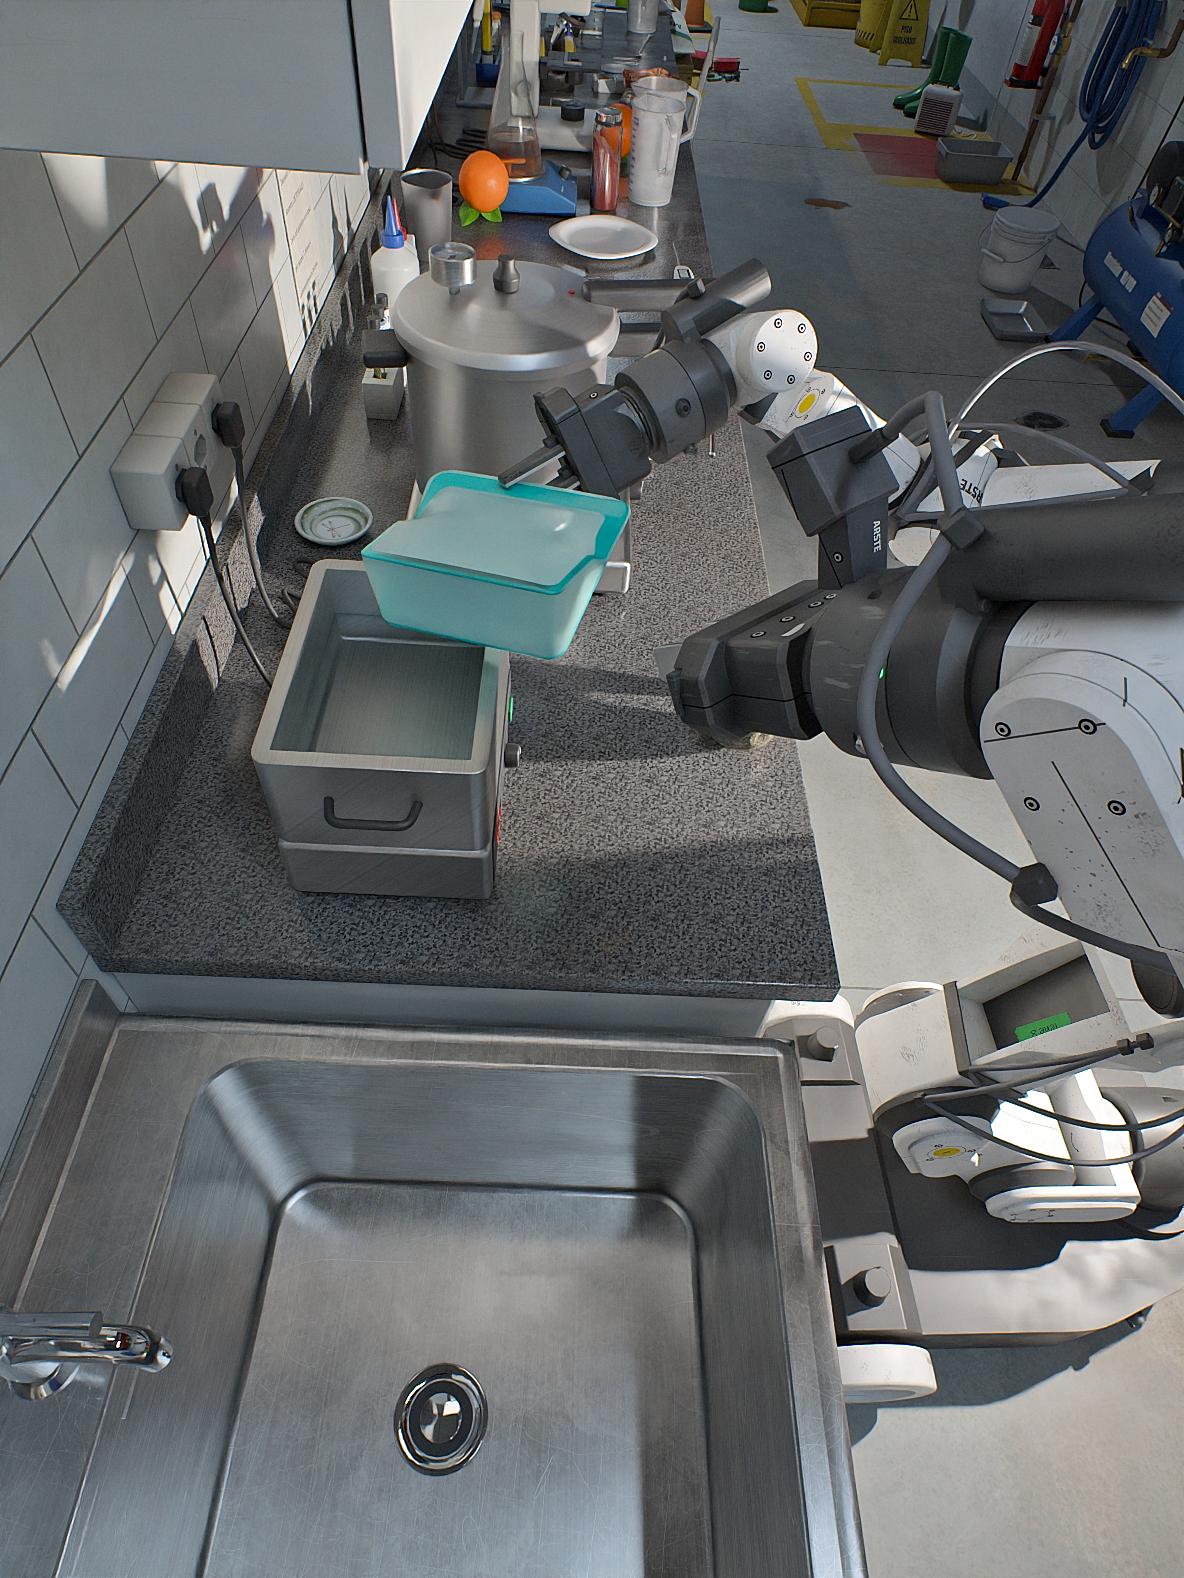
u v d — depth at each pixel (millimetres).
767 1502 699
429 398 985
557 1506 857
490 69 2478
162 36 410
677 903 857
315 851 777
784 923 850
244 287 1083
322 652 842
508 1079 825
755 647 435
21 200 643
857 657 387
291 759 694
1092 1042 929
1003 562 332
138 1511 693
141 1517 698
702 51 5902
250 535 983
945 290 4014
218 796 905
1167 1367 1432
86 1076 765
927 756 381
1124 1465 1348
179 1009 887
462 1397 906
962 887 1991
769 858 896
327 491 1244
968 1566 1265
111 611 801
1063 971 1023
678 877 876
